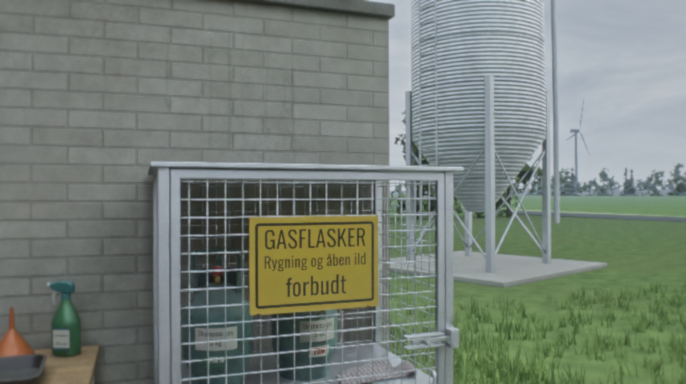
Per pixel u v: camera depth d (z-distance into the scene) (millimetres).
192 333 1741
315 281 1641
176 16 2108
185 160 2114
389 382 1830
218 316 1732
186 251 2111
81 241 1983
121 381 2022
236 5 2188
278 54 2246
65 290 1846
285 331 1843
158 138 2081
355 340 2346
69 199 1970
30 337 1918
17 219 1910
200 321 1730
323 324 1851
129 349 2034
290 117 2260
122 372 2024
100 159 2009
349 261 1679
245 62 2199
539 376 4308
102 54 2014
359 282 1689
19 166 1915
